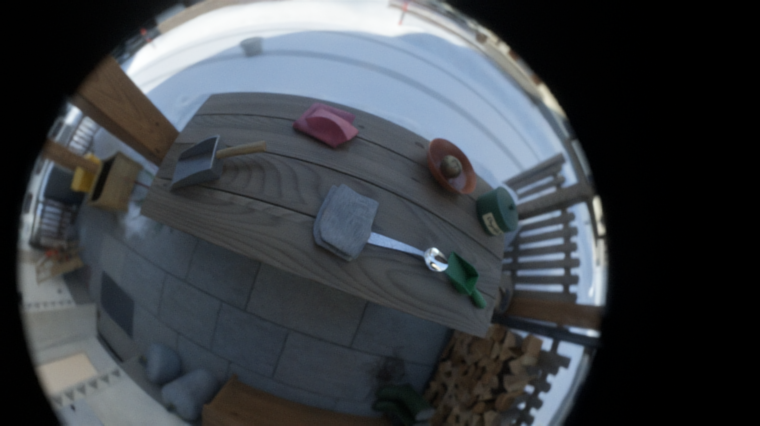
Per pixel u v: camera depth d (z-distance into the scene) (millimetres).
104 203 823
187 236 1149
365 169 347
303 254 342
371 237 340
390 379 1115
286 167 347
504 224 265
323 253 342
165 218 345
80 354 651
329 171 347
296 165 347
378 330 1127
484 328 335
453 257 334
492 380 527
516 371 395
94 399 334
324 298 1135
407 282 340
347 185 346
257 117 353
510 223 259
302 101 354
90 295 1135
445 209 344
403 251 343
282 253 342
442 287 339
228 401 812
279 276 1139
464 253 341
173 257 1144
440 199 345
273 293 1136
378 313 1131
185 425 744
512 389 381
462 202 345
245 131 351
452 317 337
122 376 729
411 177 347
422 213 344
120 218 1159
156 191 348
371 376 1117
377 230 343
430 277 340
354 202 328
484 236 343
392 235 343
